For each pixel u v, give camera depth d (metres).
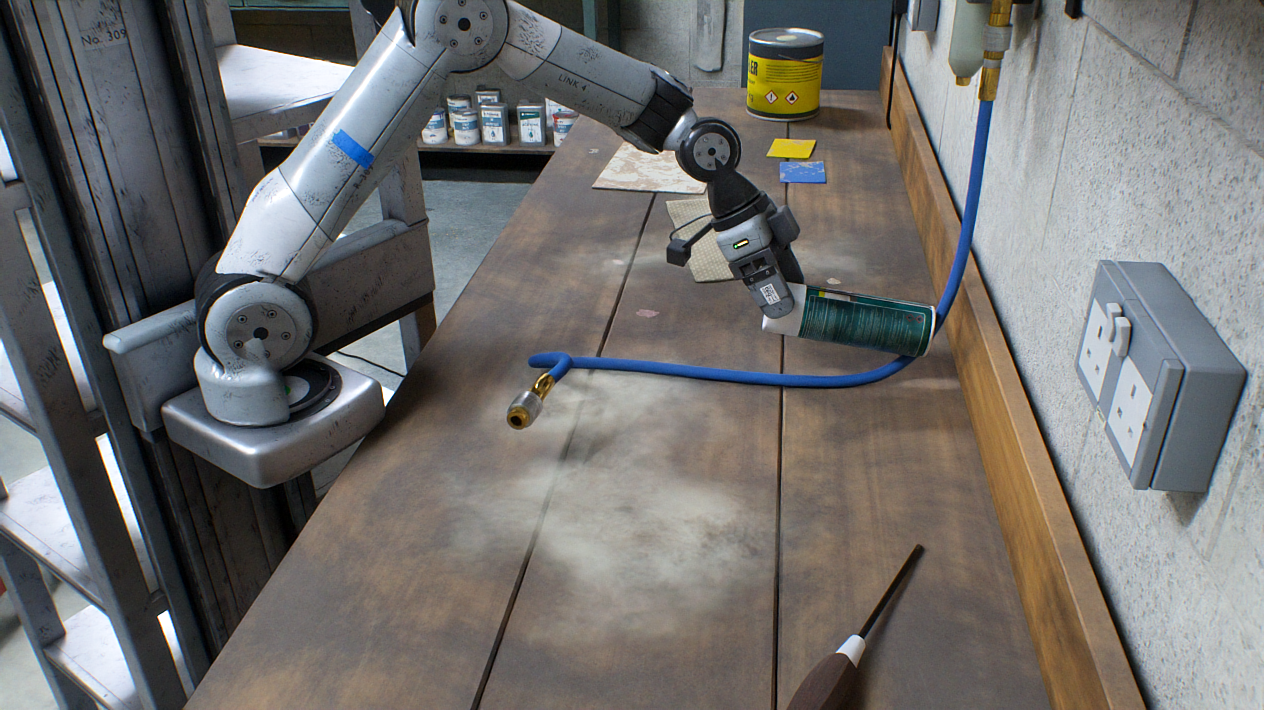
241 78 1.253
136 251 1.025
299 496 1.261
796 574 0.867
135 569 1.136
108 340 0.983
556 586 0.859
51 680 1.494
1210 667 0.570
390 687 0.764
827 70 2.427
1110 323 0.622
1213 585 0.572
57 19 0.905
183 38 0.972
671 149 1.055
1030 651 0.786
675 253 1.146
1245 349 0.546
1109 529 0.744
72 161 0.918
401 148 0.939
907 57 2.078
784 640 0.800
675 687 0.760
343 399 1.023
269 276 0.934
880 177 1.753
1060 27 0.947
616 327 1.275
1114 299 0.633
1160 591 0.645
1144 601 0.670
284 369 0.983
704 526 0.926
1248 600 0.529
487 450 1.039
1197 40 0.635
